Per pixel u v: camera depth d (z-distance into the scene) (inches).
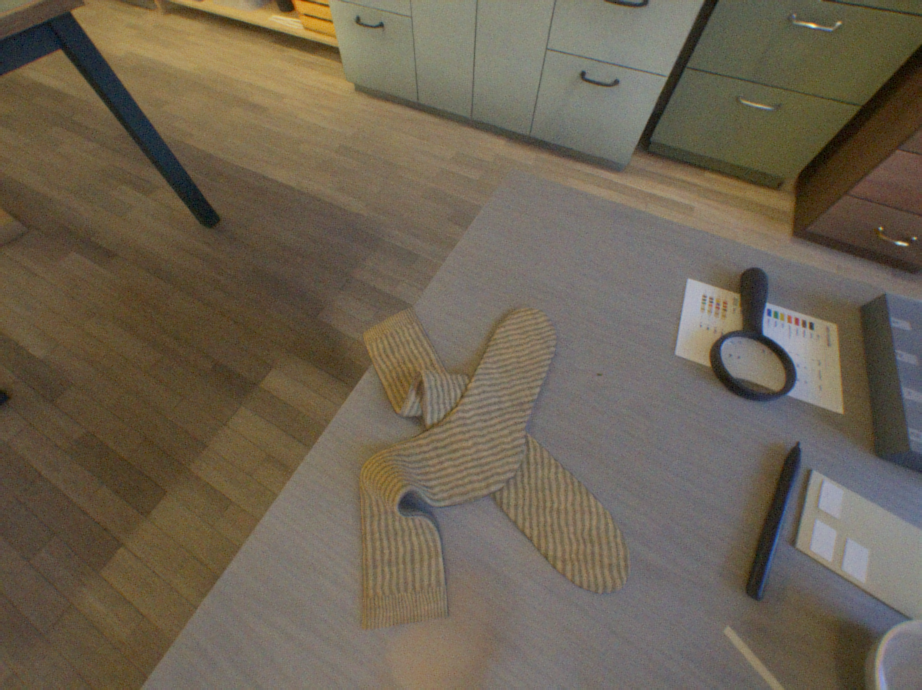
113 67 86.17
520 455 12.40
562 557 11.05
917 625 9.24
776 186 62.26
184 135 72.22
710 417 13.29
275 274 54.40
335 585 10.92
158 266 55.47
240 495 39.31
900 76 48.01
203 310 51.34
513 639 10.24
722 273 16.56
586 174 64.76
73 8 35.73
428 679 9.85
